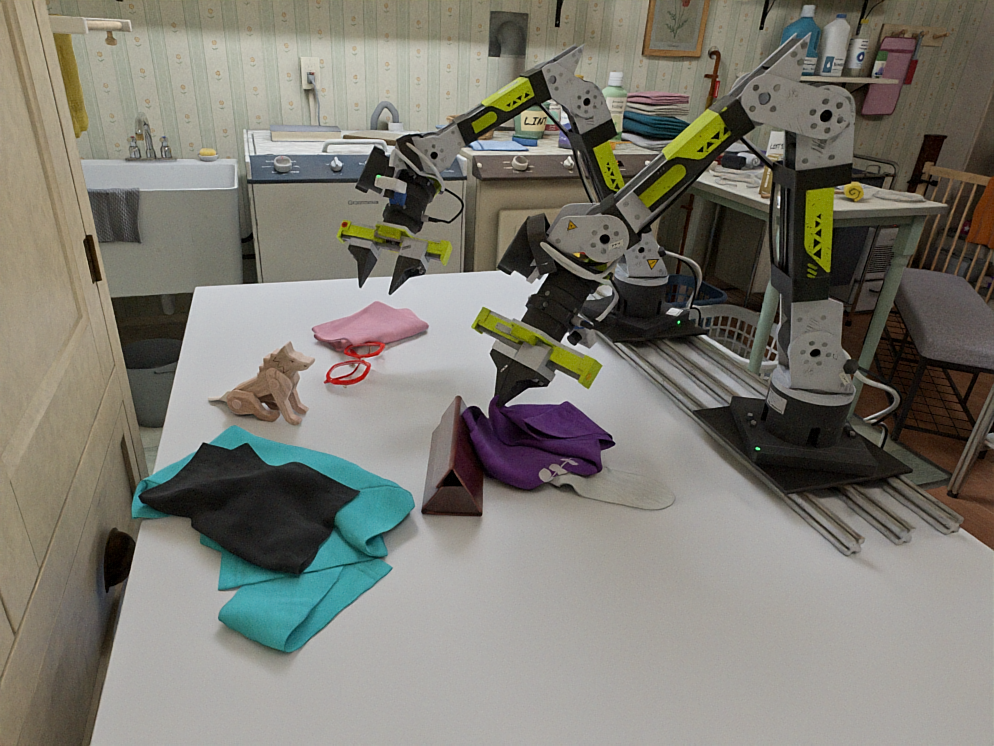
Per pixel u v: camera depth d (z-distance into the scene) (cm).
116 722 49.4
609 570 65.9
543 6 276.5
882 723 52.1
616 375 104.9
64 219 79.5
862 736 51.1
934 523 74.2
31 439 61.1
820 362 76.9
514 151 232.6
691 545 69.7
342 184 204.7
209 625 57.7
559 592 62.9
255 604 58.0
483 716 51.1
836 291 373.1
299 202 203.0
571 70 98.5
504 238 227.6
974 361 229.6
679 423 92.3
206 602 60.0
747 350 299.1
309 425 87.6
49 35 80.7
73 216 82.9
